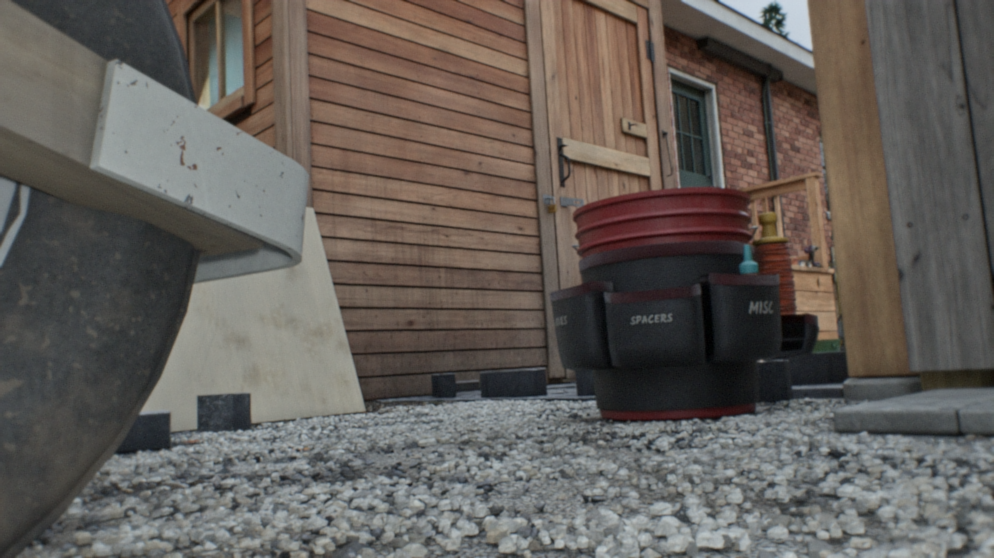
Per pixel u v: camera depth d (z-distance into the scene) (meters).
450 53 3.209
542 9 3.624
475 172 3.233
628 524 0.446
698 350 1.158
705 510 0.483
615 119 3.952
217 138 0.336
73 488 0.310
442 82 3.150
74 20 0.325
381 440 1.119
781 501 0.510
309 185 2.636
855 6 1.492
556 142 3.573
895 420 0.844
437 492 0.629
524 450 0.900
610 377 1.272
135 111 0.299
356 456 0.956
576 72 3.776
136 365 0.330
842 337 8.454
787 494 0.513
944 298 1.272
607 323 1.212
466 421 1.384
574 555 0.412
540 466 0.737
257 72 2.821
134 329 0.329
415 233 2.956
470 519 0.522
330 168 2.732
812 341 1.272
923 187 1.301
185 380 1.688
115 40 0.335
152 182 0.302
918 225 1.304
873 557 0.349
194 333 1.754
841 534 0.411
